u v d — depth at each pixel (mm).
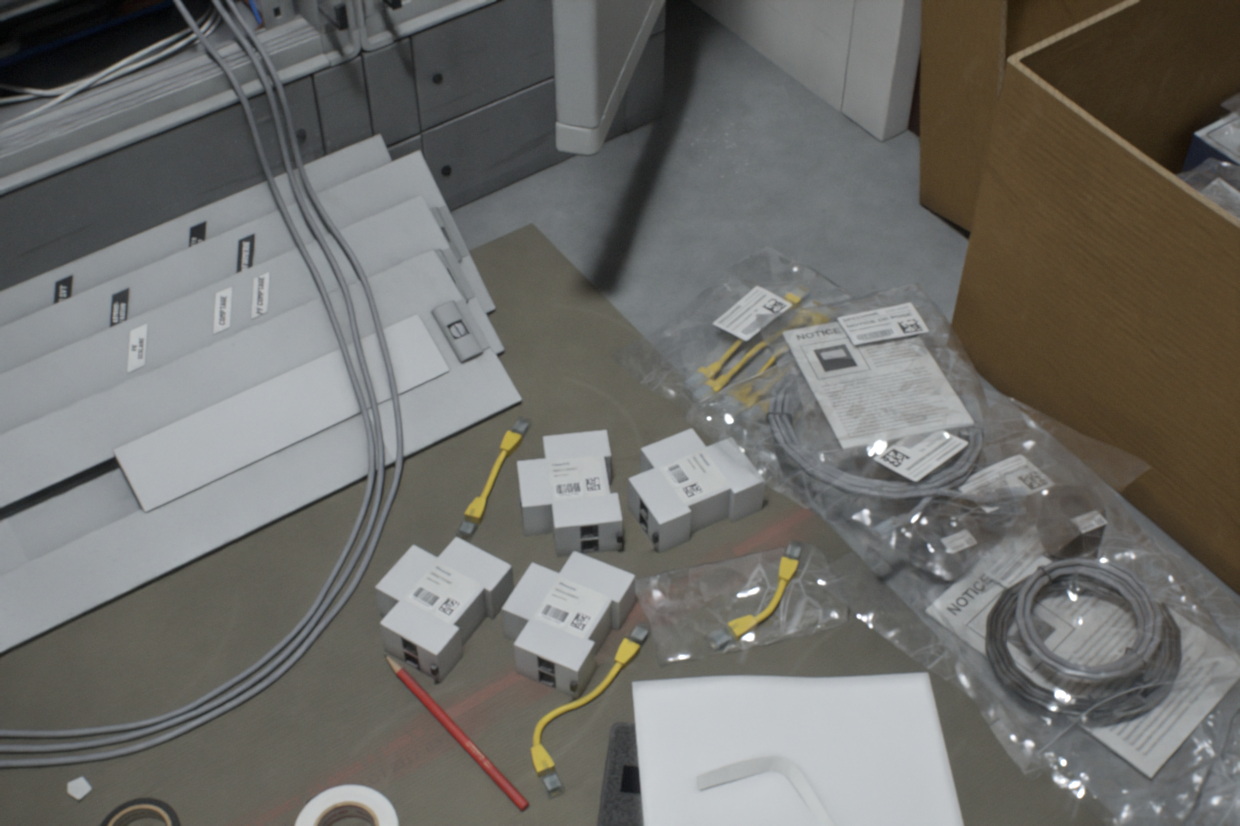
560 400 1296
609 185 1485
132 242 1251
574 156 1515
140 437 1198
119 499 1199
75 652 1130
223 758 1073
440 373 1273
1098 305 1154
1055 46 1147
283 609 1156
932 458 1158
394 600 1122
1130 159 1060
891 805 1049
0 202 1170
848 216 1455
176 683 1113
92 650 1132
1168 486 1179
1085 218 1125
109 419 1196
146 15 1308
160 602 1160
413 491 1231
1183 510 1177
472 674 1118
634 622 1148
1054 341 1216
